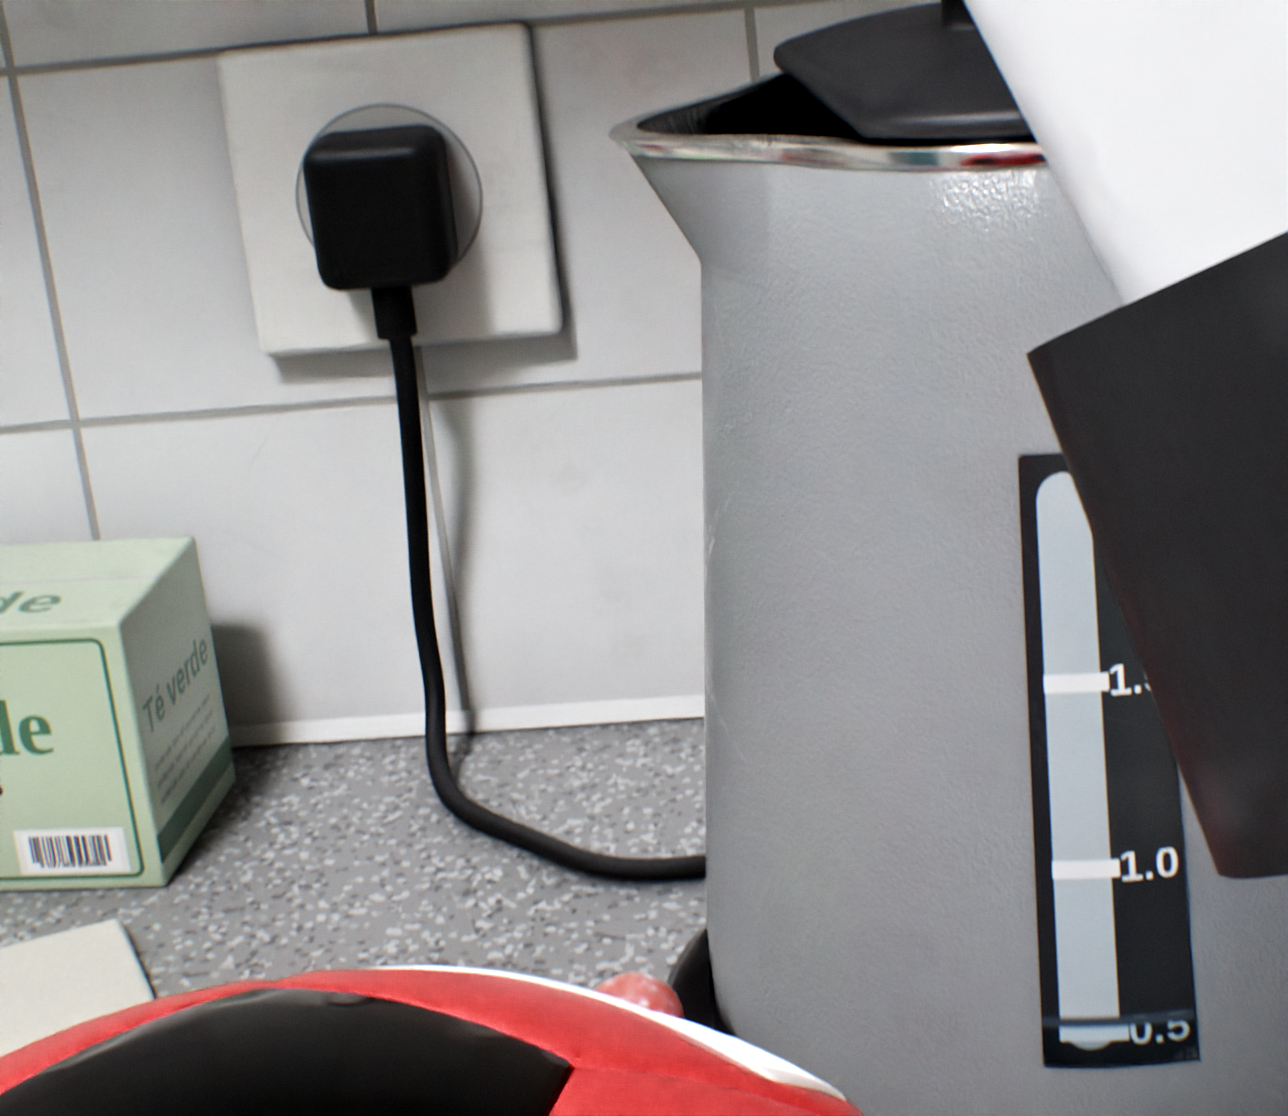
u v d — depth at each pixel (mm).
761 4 680
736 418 474
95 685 660
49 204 712
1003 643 444
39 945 641
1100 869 450
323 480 733
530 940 631
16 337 725
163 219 711
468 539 736
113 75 698
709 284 476
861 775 464
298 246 700
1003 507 439
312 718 759
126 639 658
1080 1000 456
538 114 688
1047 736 445
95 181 708
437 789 708
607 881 656
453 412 724
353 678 753
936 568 446
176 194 708
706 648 506
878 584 453
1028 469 435
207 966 635
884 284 439
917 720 454
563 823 690
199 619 712
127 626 659
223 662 754
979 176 427
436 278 677
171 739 686
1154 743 444
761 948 496
